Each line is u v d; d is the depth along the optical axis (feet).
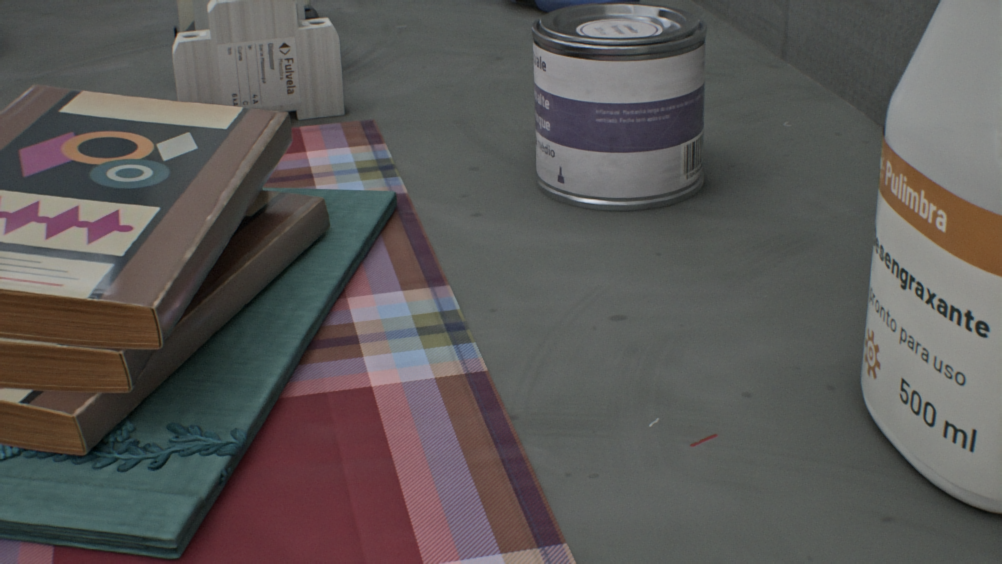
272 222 1.648
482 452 1.305
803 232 1.771
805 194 1.893
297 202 1.708
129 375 1.253
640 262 1.701
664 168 1.844
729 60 2.523
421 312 1.587
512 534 1.180
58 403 1.247
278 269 1.606
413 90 2.404
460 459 1.295
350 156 2.090
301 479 1.270
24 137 1.581
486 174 2.004
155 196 1.454
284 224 1.643
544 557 1.148
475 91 2.386
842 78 2.641
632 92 1.786
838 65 2.650
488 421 1.358
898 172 1.195
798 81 2.391
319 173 2.026
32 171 1.489
